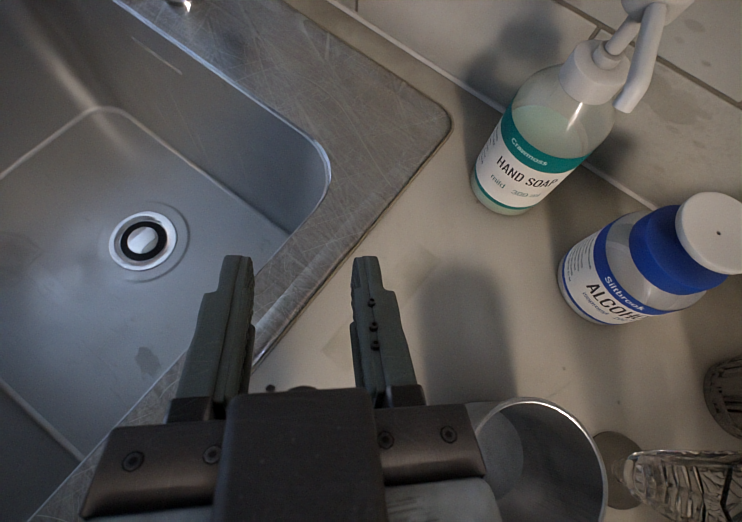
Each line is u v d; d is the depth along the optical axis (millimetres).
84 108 586
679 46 234
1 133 518
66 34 487
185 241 539
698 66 235
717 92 240
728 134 253
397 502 89
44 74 519
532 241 308
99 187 554
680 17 223
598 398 272
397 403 117
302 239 288
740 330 299
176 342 494
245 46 344
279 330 264
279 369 259
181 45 339
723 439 271
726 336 297
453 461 98
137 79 463
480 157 297
